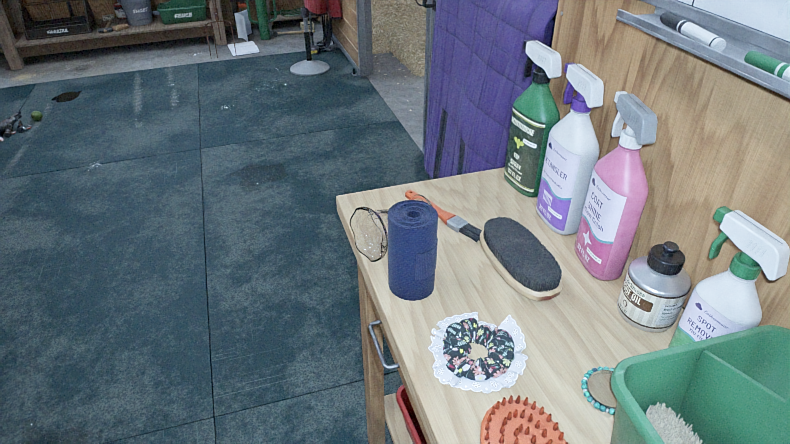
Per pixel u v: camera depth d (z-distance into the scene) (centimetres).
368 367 129.0
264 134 318.2
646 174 85.0
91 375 176.1
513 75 140.0
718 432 58.6
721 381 57.3
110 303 203.7
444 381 71.5
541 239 96.8
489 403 68.9
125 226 244.0
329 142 309.7
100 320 196.4
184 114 341.7
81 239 236.0
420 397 69.8
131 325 194.6
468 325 77.1
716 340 60.3
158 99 361.6
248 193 266.3
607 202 80.7
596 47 90.8
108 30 424.3
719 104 69.0
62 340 188.3
